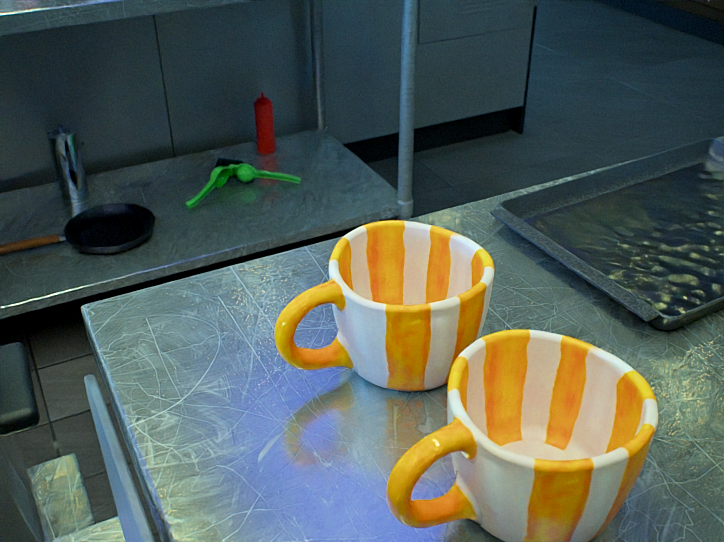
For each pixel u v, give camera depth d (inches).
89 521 37.43
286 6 95.62
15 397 27.01
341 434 19.60
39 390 74.93
